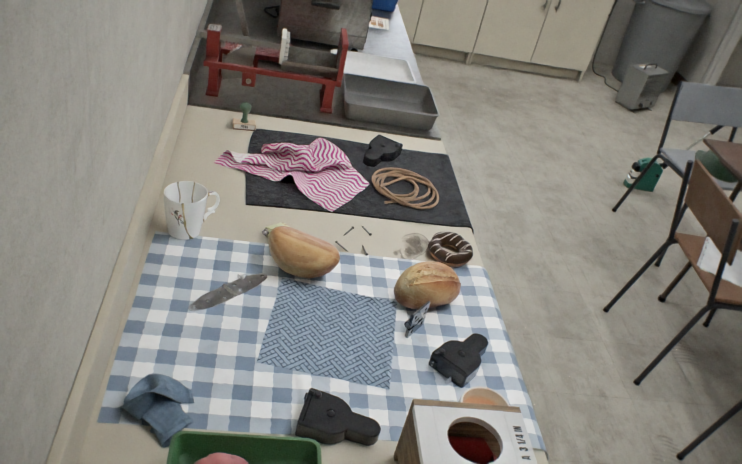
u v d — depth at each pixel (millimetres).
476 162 3963
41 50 691
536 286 3106
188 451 1029
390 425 1160
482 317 1429
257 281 1383
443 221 1696
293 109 2036
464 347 1307
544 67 5346
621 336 2936
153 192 1458
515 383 1292
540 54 5195
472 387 1172
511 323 2863
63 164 817
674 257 3544
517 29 5066
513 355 1359
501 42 5116
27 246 717
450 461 956
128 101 1171
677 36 5224
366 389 1214
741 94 3431
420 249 1588
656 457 2426
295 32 2419
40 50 687
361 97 2191
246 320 1293
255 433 1095
